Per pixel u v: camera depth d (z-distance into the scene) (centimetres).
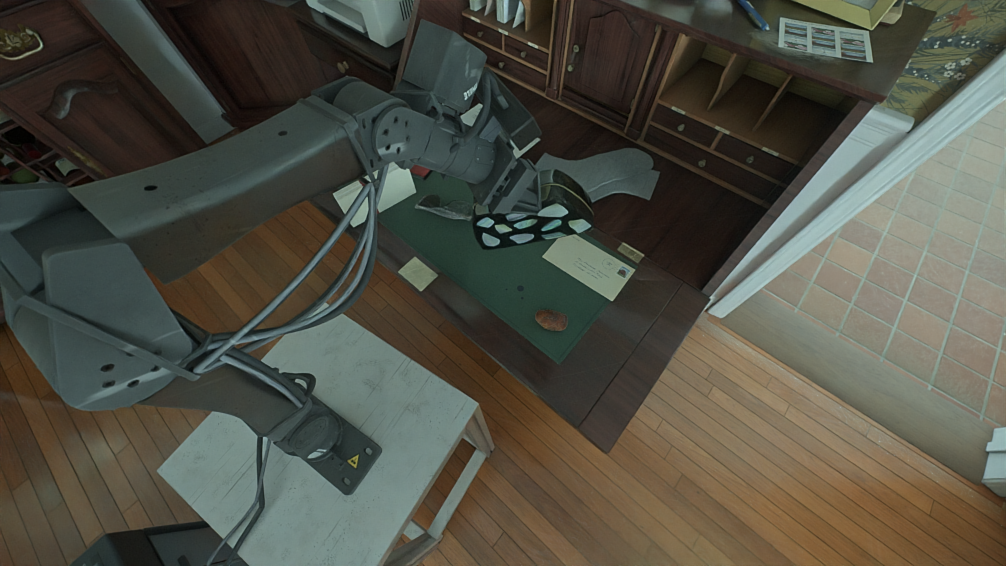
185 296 160.7
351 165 30.6
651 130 86.7
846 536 113.6
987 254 160.3
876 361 138.7
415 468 54.5
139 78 140.1
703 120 77.1
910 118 73.6
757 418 130.6
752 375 137.9
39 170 149.3
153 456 129.8
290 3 153.1
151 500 123.3
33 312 22.3
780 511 117.1
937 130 71.7
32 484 126.6
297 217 180.5
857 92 52.8
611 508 118.7
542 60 93.8
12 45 112.9
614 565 111.6
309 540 50.6
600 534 115.5
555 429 130.6
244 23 157.8
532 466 125.2
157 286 163.6
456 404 58.8
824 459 123.9
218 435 57.5
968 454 122.5
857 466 122.6
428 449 55.7
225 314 156.0
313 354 63.4
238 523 51.3
